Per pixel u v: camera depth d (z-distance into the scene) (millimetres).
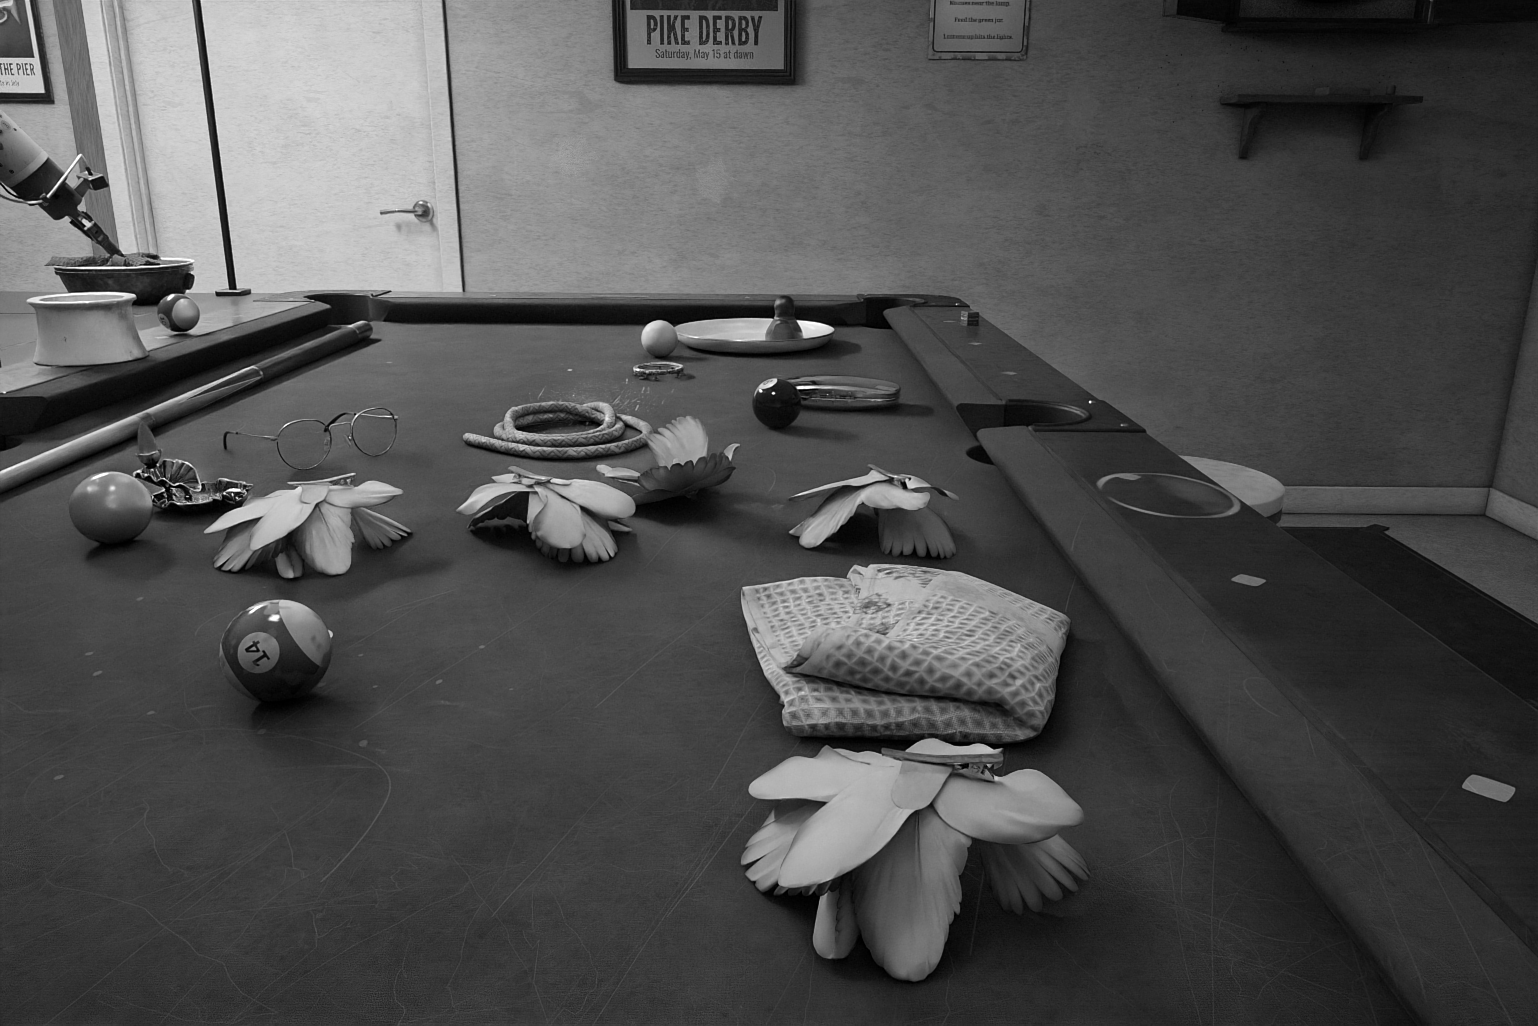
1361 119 3323
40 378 1337
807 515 982
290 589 802
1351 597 682
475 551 884
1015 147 3345
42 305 1401
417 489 1051
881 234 3417
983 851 459
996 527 953
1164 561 744
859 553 886
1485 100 3307
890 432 1292
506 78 3291
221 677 664
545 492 878
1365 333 3502
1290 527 3503
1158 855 499
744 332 2005
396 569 843
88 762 569
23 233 3417
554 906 461
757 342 1772
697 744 592
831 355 1817
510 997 411
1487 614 2826
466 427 1300
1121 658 700
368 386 1535
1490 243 3424
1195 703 551
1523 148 3346
